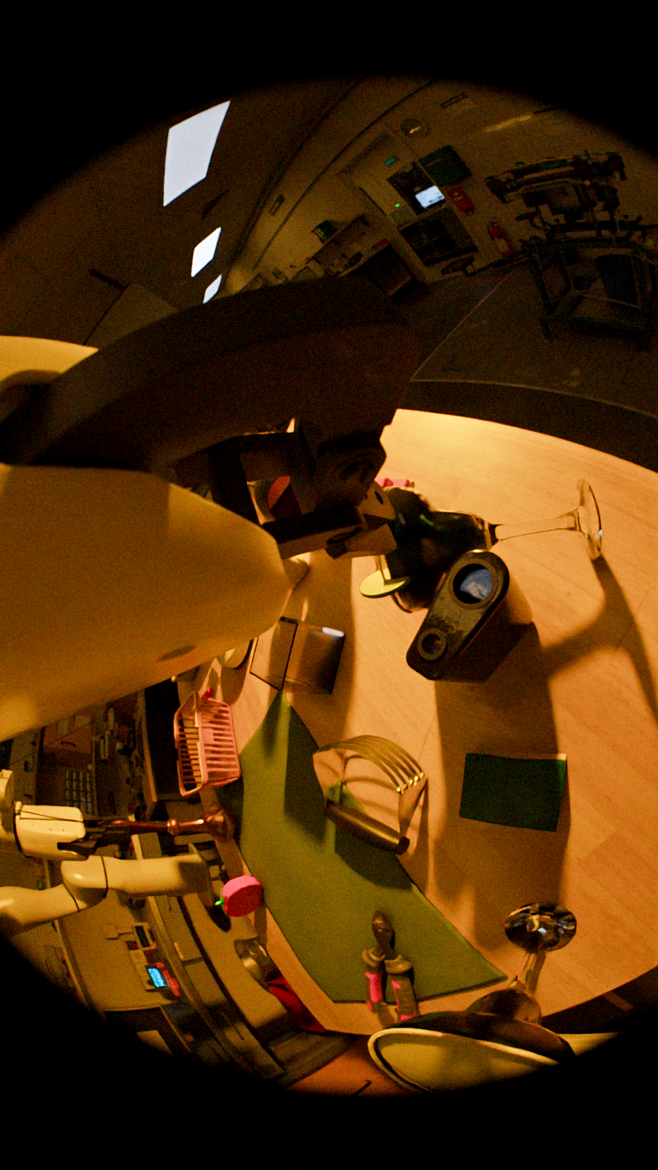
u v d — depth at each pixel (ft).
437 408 5.486
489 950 0.365
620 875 0.307
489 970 0.311
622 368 2.969
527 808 0.497
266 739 1.244
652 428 2.571
